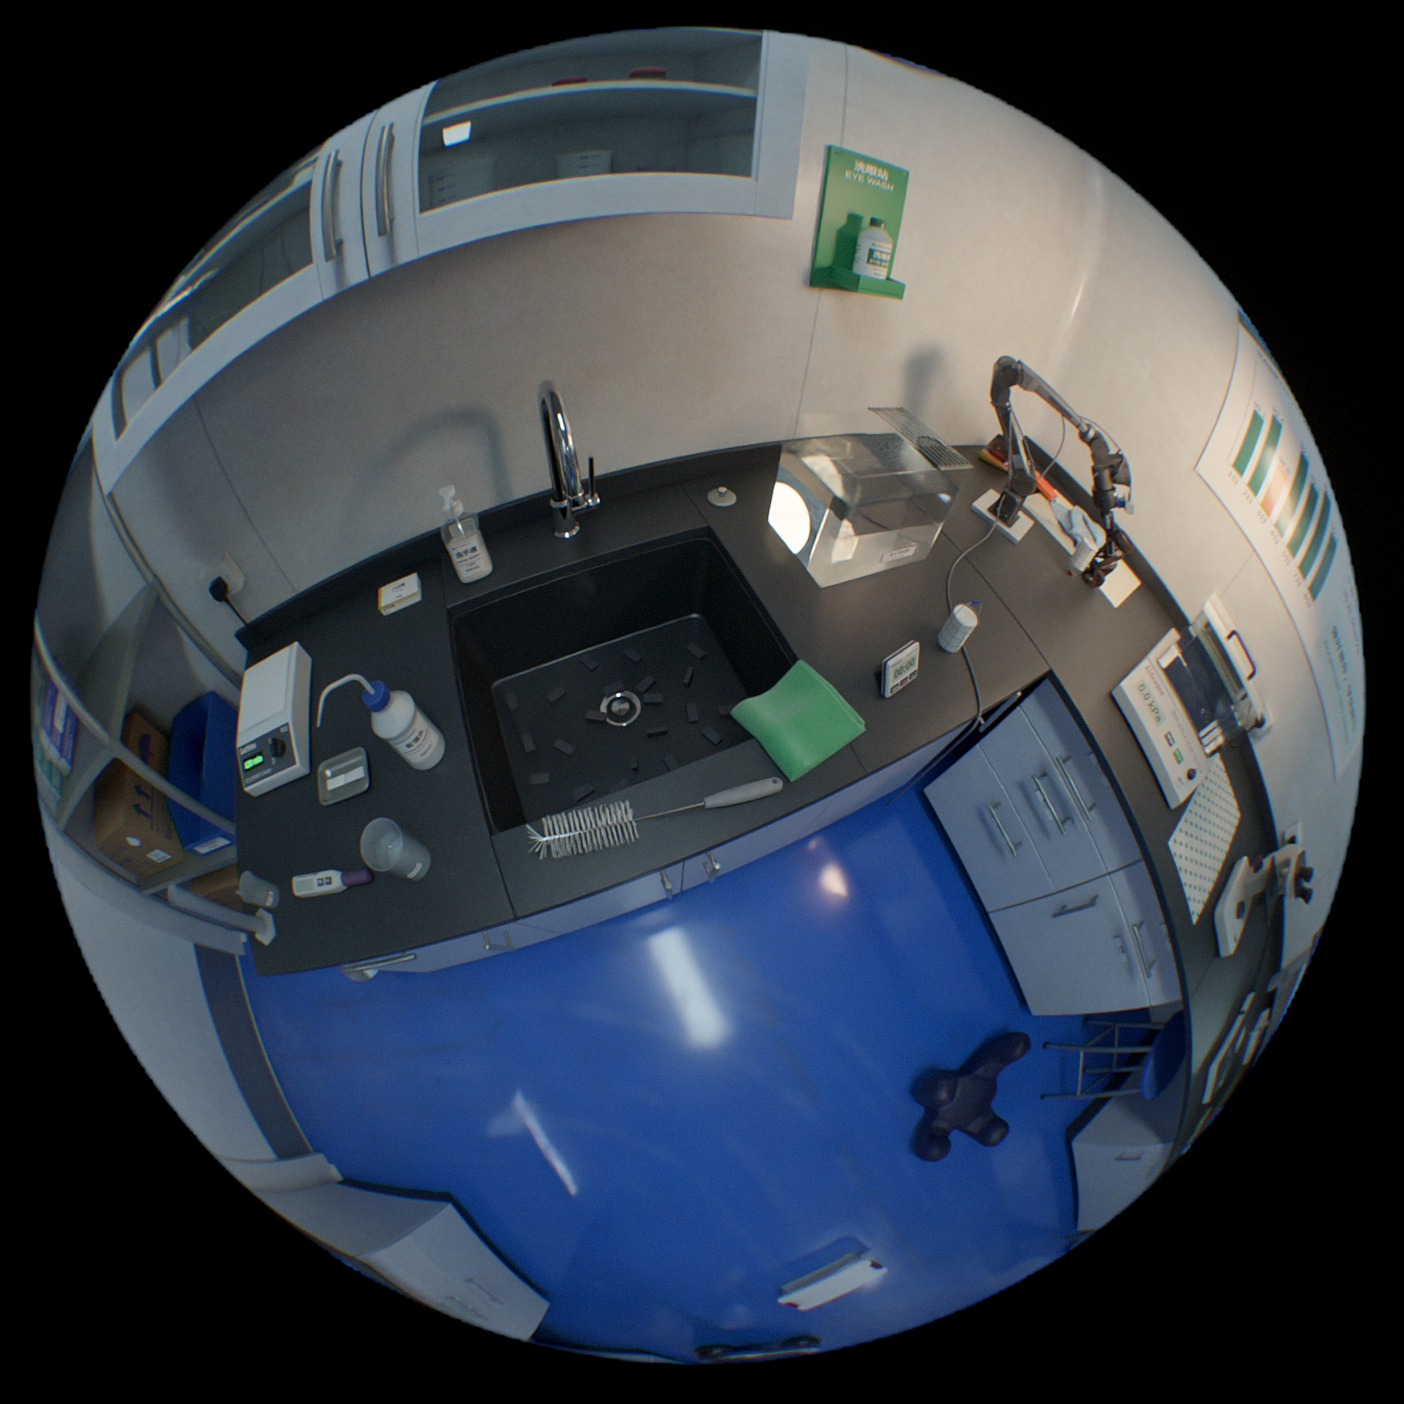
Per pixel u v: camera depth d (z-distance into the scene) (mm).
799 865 1428
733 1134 981
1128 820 652
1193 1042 325
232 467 449
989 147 250
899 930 1320
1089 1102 835
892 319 772
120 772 442
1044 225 466
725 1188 866
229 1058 574
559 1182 839
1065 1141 749
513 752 939
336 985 1082
